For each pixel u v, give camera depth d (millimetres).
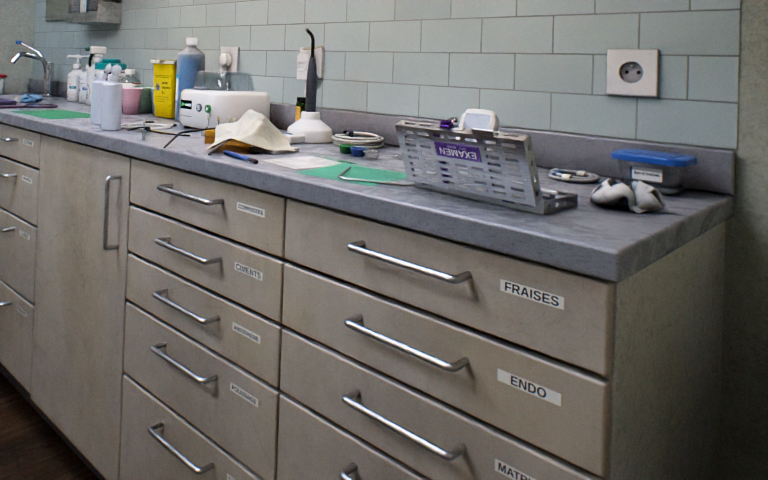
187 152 1241
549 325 710
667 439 807
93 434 1485
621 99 1117
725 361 994
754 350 968
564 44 1194
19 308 1840
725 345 995
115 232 1441
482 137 818
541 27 1228
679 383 840
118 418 1402
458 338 792
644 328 740
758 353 964
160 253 1300
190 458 1200
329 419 960
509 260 747
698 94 1032
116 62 2257
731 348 989
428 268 790
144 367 1330
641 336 733
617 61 1114
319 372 964
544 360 715
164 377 1274
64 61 2821
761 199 968
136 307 1367
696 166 1017
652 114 1080
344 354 945
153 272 1317
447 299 806
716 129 1012
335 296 945
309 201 977
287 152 1280
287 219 1027
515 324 739
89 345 1515
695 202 918
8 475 1601
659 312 777
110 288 1449
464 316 787
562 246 691
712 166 1001
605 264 658
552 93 1208
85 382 1523
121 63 2251
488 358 762
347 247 886
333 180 993
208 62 2025
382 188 941
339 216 945
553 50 1209
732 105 997
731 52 1001
